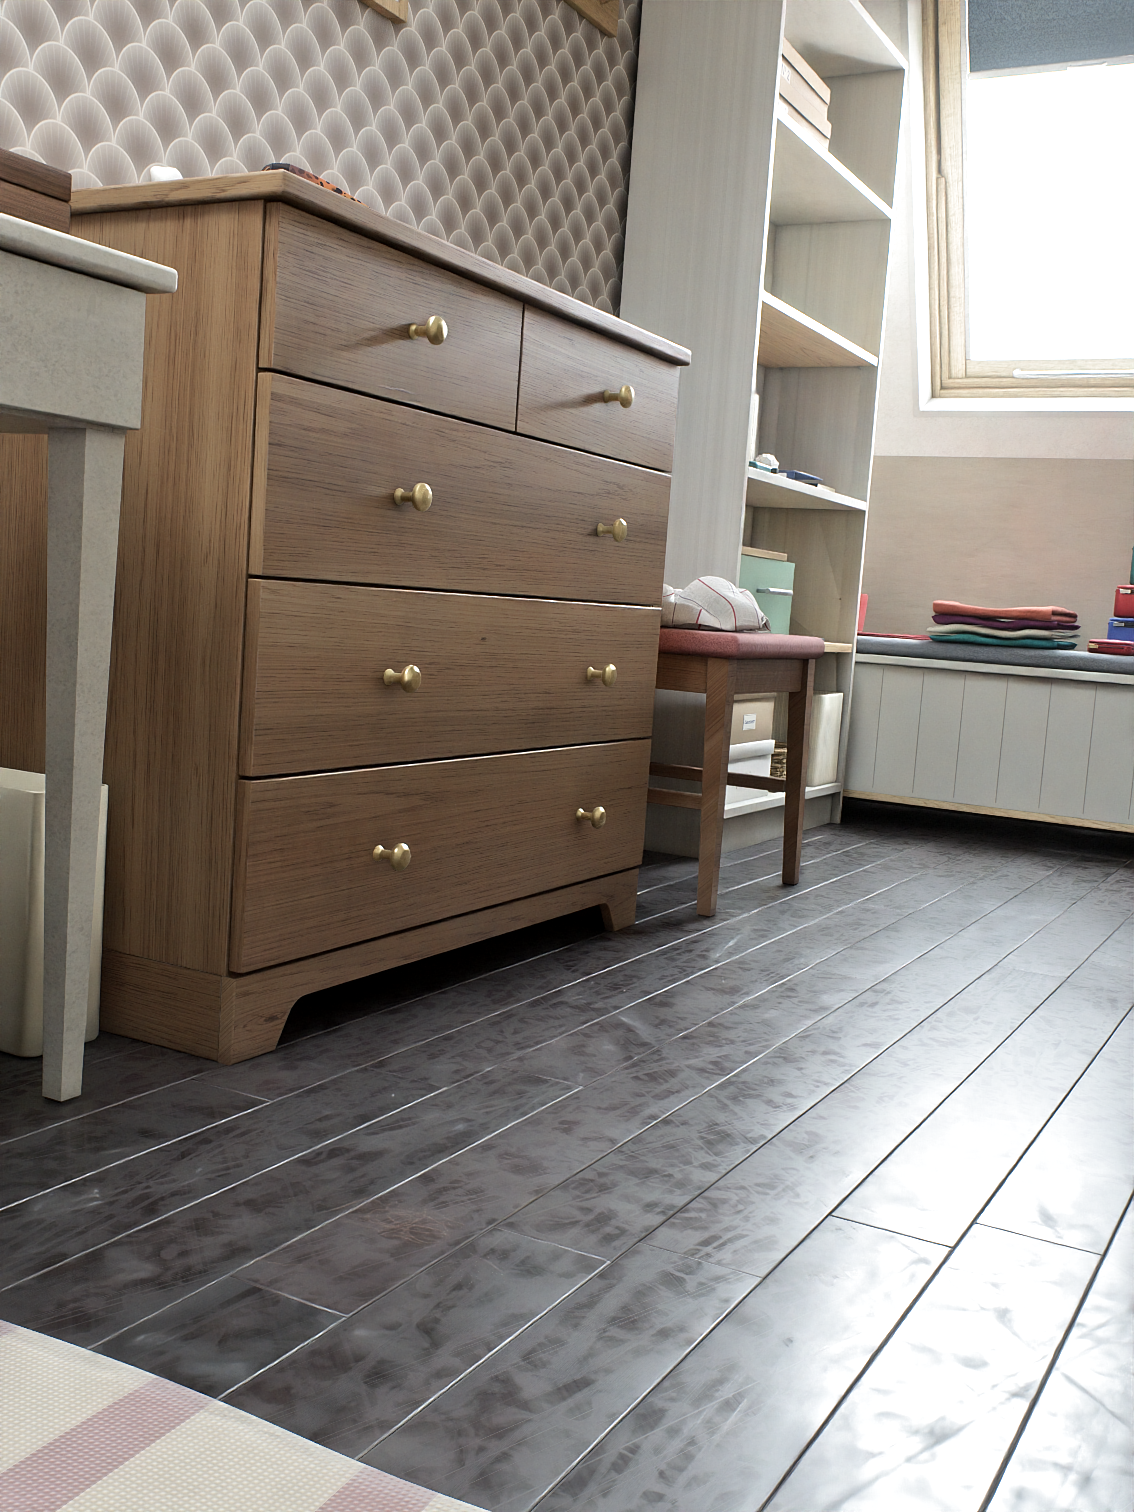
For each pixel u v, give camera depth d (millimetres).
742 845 3200
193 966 1548
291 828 1566
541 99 2727
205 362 1498
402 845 1688
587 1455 876
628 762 2255
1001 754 3572
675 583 3018
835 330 3631
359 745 1654
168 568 1536
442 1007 1804
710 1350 1010
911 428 4051
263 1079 1497
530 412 1895
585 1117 1452
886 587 4139
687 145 2955
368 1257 1115
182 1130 1344
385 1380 943
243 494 1483
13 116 1733
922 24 3673
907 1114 1529
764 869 2951
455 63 2482
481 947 2126
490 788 1910
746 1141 1417
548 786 2044
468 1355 981
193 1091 1448
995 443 3963
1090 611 3886
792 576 3278
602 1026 1770
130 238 1536
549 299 1882
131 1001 1593
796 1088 1588
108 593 1358
